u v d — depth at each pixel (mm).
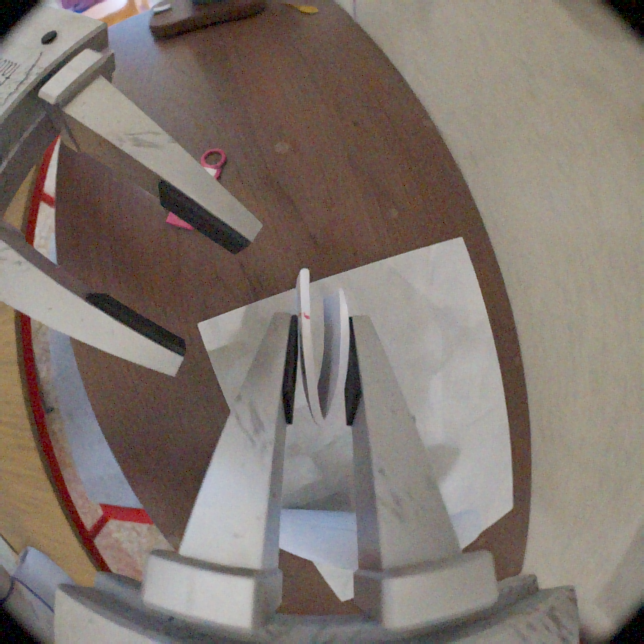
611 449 116
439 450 189
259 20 170
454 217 195
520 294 195
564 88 76
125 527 813
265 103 172
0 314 227
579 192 108
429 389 187
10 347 232
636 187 66
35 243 765
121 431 151
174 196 61
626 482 94
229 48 166
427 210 191
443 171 195
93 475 596
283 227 173
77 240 146
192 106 161
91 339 52
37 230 766
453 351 191
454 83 154
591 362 136
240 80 168
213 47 163
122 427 151
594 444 134
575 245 127
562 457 172
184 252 162
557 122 97
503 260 202
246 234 72
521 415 206
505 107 127
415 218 189
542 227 150
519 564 218
